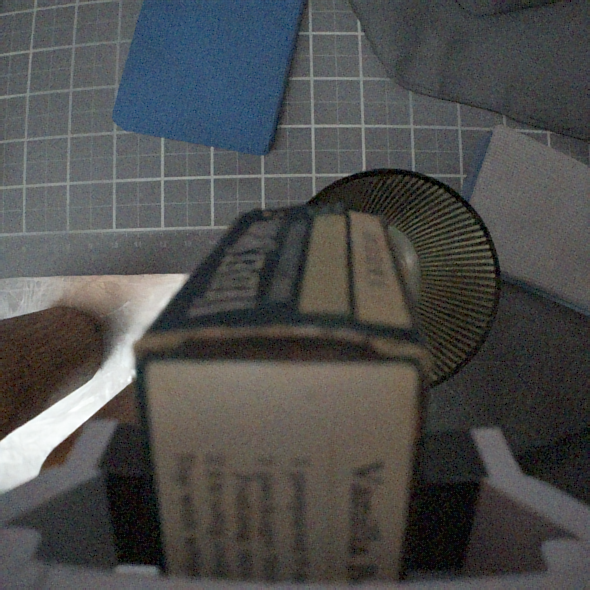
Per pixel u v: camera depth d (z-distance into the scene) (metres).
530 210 0.323
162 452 0.080
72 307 0.361
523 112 0.355
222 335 0.078
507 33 0.353
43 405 0.272
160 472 0.081
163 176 0.356
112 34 0.352
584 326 0.366
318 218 0.140
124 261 0.358
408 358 0.076
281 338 0.078
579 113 0.352
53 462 0.223
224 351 0.078
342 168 0.358
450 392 0.366
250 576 0.084
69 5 0.351
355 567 0.083
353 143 0.357
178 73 0.336
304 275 0.099
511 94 0.355
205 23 0.335
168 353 0.077
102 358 0.363
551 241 0.324
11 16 0.351
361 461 0.079
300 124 0.356
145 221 0.357
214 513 0.082
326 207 0.152
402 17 0.342
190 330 0.078
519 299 0.364
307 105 0.356
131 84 0.336
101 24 0.352
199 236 0.358
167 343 0.077
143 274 0.358
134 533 0.098
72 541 0.090
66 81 0.353
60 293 0.361
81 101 0.354
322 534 0.082
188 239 0.358
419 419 0.078
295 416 0.078
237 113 0.337
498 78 0.354
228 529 0.083
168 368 0.077
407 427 0.078
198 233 0.358
